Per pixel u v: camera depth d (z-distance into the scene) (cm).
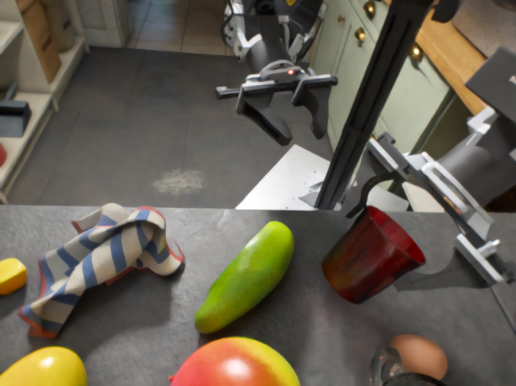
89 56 231.4
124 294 37.9
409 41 61.6
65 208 44.4
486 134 27.4
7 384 25.6
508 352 38.8
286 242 36.7
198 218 45.8
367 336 38.1
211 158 180.7
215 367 26.1
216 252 42.8
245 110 41.8
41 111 171.7
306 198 103.4
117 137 182.6
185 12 295.3
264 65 42.4
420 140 104.8
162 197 159.7
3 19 151.5
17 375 26.0
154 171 169.8
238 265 33.9
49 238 41.3
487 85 23.0
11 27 148.7
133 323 36.0
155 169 170.7
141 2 297.8
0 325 34.3
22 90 178.7
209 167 176.1
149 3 298.4
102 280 34.7
